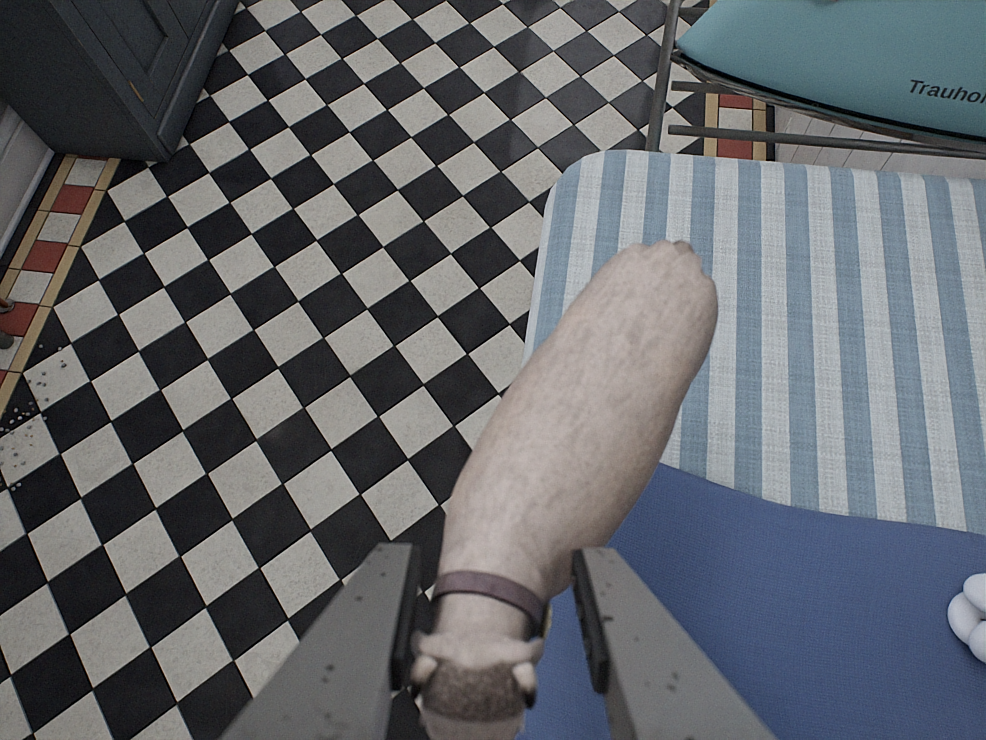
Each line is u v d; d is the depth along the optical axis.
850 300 0.330
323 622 0.108
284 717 0.088
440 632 0.120
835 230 0.346
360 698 0.092
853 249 0.341
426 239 1.409
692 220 0.352
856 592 0.275
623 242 0.348
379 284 1.370
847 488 0.294
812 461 0.299
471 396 1.266
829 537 0.284
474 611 0.118
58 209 1.478
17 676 1.102
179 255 1.417
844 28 0.354
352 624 0.108
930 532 0.284
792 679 0.265
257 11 1.702
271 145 1.526
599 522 0.141
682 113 1.517
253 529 1.182
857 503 0.291
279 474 1.220
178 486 1.218
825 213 0.351
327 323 1.339
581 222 0.354
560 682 0.267
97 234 1.447
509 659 0.110
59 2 1.168
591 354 0.148
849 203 0.352
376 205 1.449
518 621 0.121
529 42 1.623
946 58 0.346
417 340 1.316
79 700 1.084
